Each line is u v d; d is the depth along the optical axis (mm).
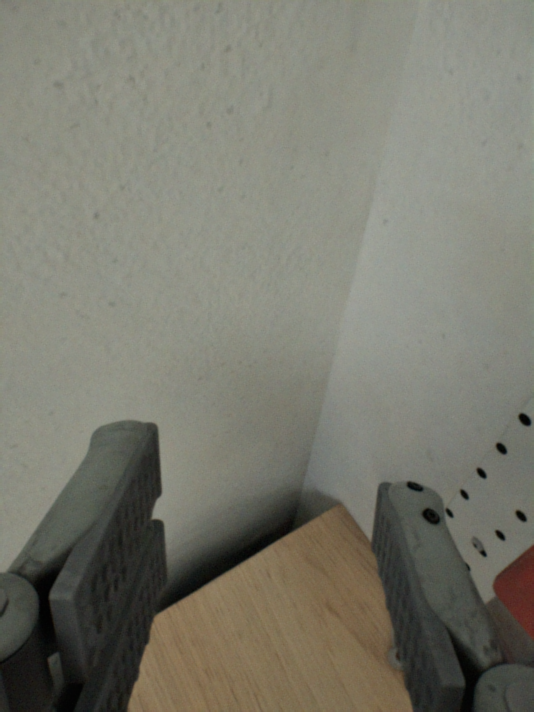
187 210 230
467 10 204
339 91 230
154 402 317
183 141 206
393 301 315
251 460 454
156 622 433
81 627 79
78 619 78
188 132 204
